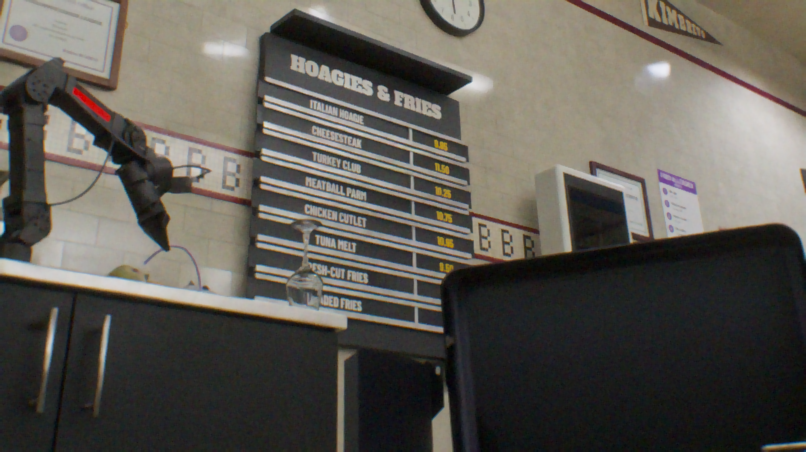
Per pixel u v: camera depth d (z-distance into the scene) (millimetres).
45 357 1591
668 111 4401
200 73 2746
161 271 2429
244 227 2643
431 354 2860
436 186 3142
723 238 1319
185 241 2507
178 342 1801
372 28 3298
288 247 2667
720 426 1252
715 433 1251
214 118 2718
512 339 1380
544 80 3850
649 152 4159
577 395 1325
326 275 2710
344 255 2771
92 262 2319
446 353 1358
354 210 2862
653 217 3986
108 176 2434
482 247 3233
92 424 1640
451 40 3557
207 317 1860
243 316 1915
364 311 2749
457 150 3278
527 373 1357
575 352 1345
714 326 1296
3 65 2363
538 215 3346
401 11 3434
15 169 1819
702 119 4582
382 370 1188
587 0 4308
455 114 3353
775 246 1303
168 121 2614
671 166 4234
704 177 4385
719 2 5040
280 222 2676
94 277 1720
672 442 1265
